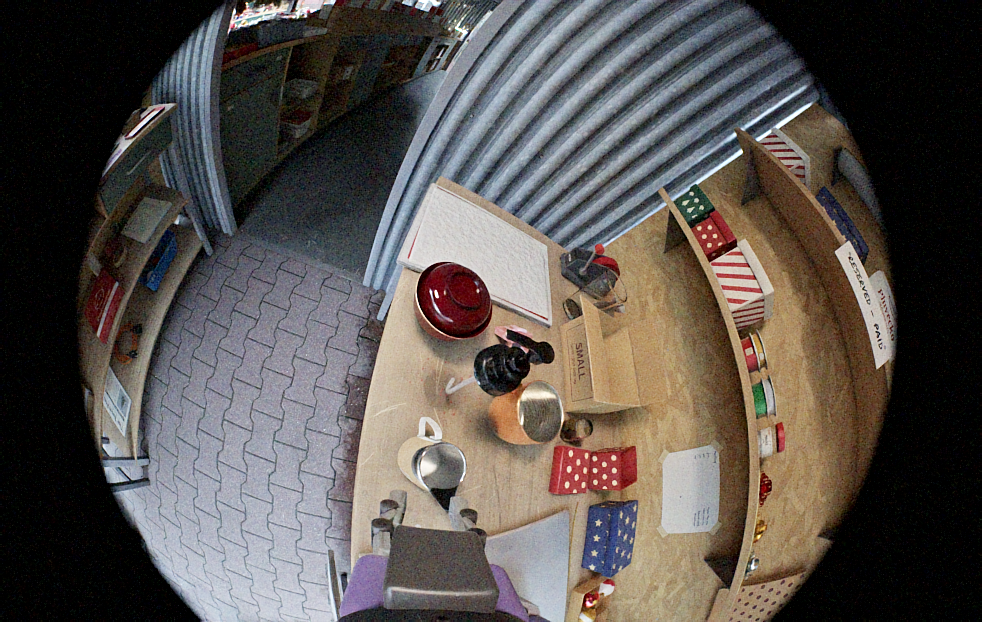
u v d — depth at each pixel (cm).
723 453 30.9
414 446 24.1
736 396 33.0
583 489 39.2
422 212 44.5
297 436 78.2
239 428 62.5
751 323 31.4
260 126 63.3
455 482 24.0
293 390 84.7
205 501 34.8
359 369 106.4
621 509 34.8
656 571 27.9
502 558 27.1
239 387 68.9
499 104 46.1
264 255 93.1
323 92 96.8
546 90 41.3
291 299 96.9
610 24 21.3
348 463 86.5
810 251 17.5
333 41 63.0
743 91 18.6
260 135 68.1
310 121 113.0
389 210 79.2
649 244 65.4
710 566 16.8
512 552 28.3
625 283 71.0
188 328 56.8
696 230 40.4
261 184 98.4
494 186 70.0
